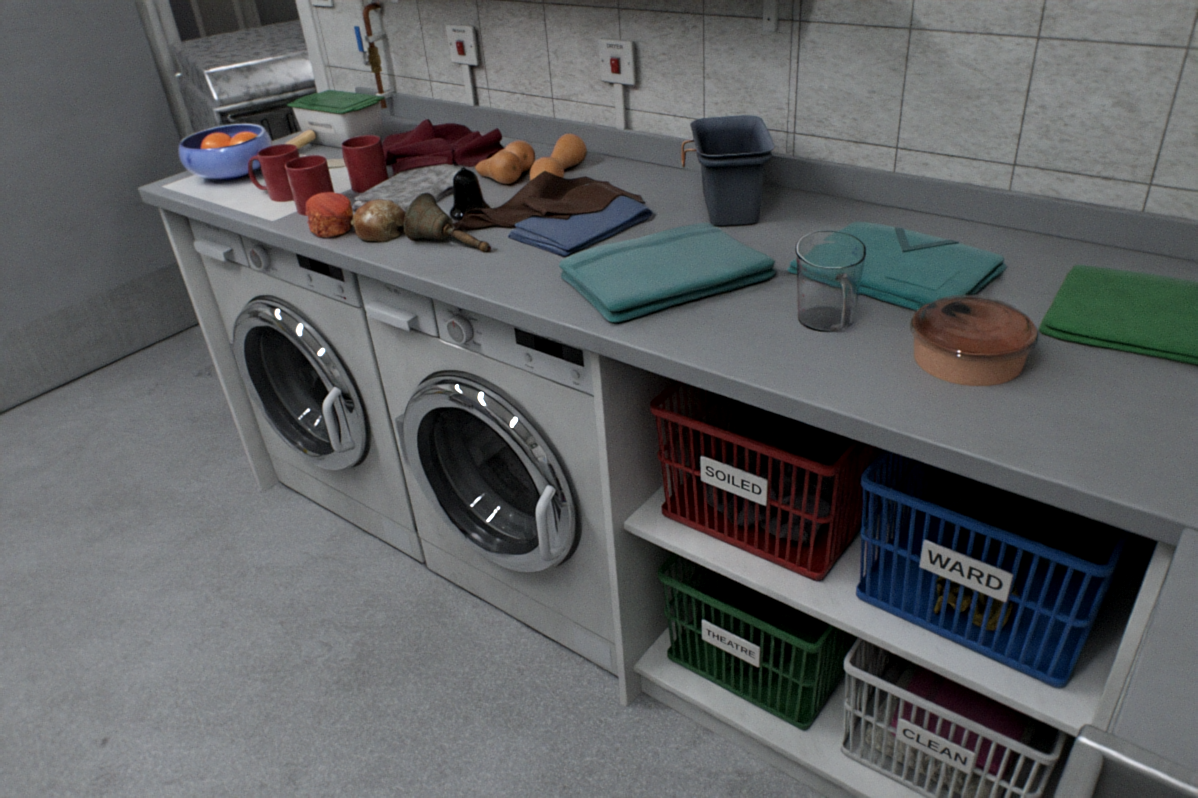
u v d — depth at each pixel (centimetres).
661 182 182.3
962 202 155.2
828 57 159.9
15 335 295.4
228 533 240.3
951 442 105.0
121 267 315.0
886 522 143.5
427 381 175.7
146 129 307.2
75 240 300.7
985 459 102.2
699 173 185.1
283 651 204.5
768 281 142.5
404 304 171.5
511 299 143.8
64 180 292.5
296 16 467.8
